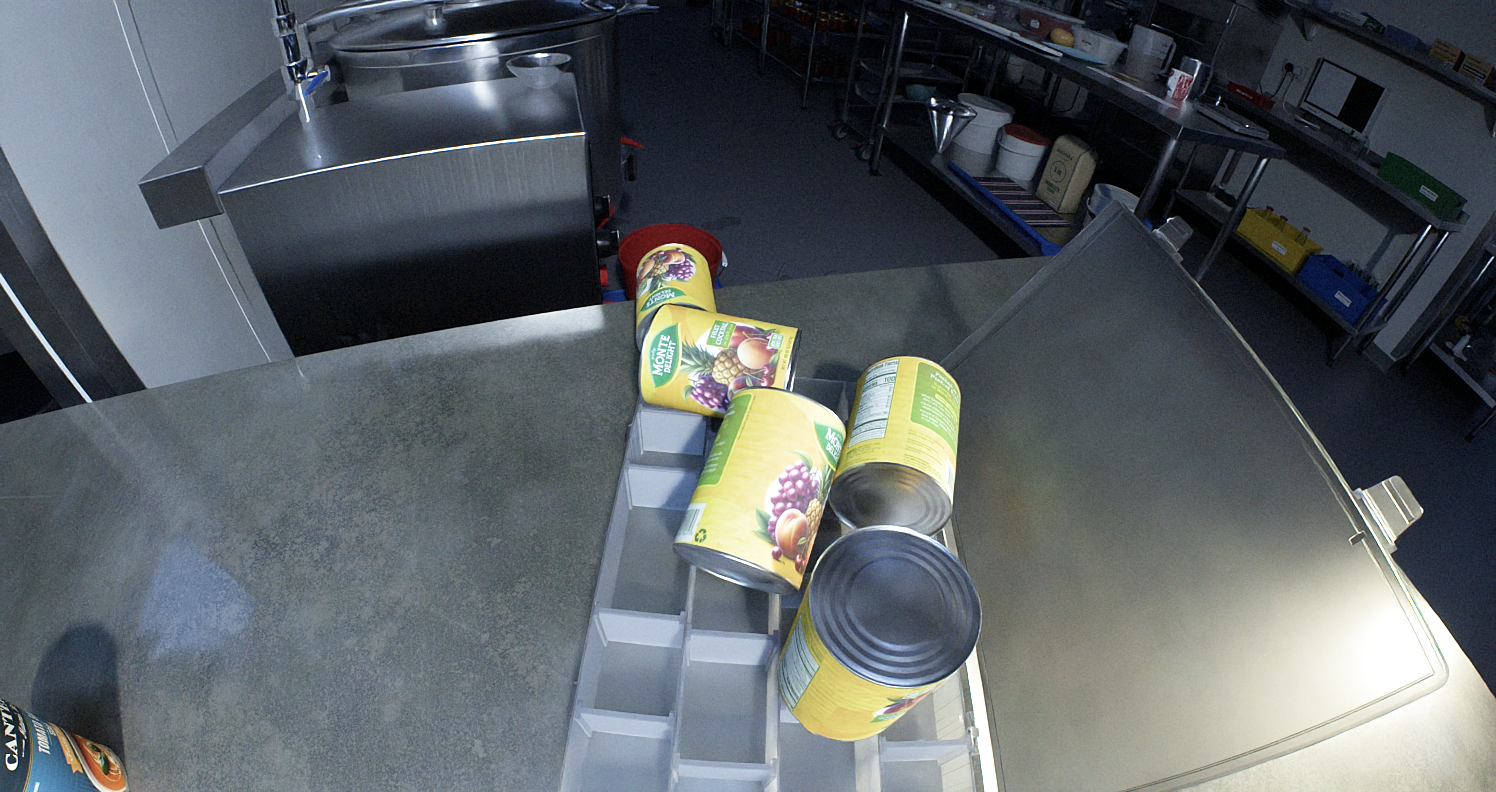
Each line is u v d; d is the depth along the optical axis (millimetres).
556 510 418
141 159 533
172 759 238
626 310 598
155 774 227
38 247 362
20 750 149
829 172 2833
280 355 933
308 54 788
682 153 2870
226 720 266
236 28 744
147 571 323
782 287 650
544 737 301
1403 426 1820
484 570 376
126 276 513
